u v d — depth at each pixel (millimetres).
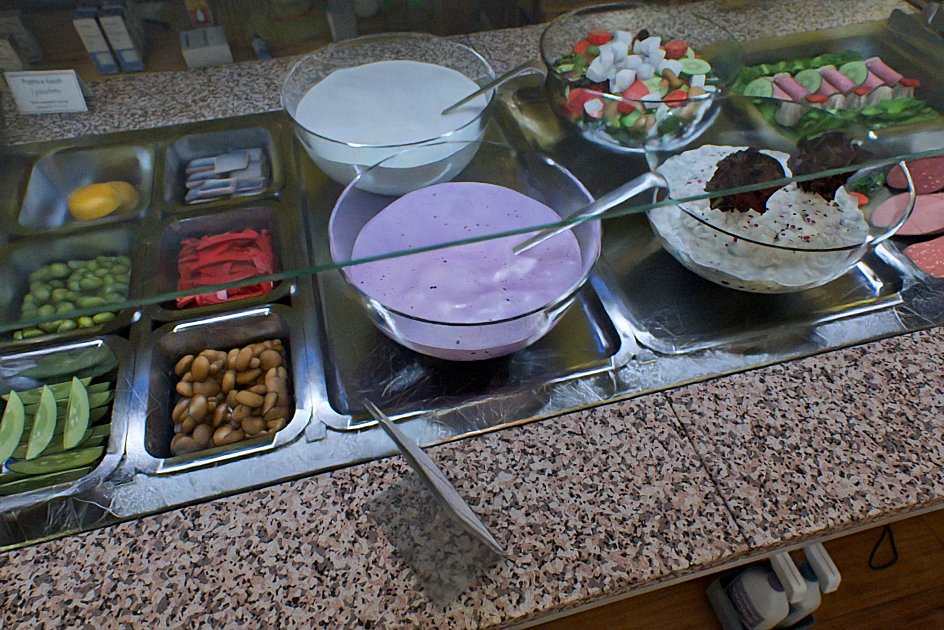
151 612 462
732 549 489
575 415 567
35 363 613
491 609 461
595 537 495
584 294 680
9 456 553
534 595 467
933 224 758
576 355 630
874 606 1257
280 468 535
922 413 568
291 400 626
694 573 532
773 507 511
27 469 560
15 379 620
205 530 501
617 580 474
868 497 517
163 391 616
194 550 491
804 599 1093
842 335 627
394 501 515
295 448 547
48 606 466
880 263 693
